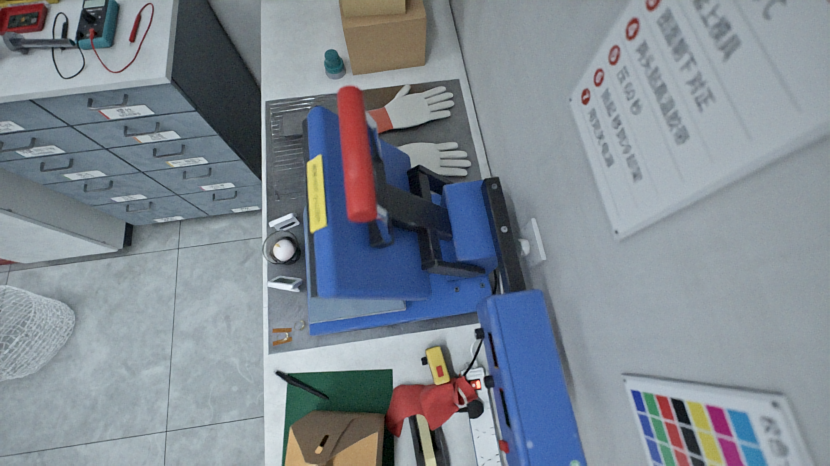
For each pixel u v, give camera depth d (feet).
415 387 2.403
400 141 3.114
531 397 1.444
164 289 5.178
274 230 2.844
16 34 2.671
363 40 2.989
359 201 1.068
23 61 2.728
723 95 0.874
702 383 1.085
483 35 2.738
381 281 1.502
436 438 2.278
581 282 1.749
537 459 1.374
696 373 1.104
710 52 0.892
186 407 4.681
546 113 1.874
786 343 0.823
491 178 1.962
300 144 3.099
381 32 2.946
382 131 3.109
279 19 3.566
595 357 1.711
